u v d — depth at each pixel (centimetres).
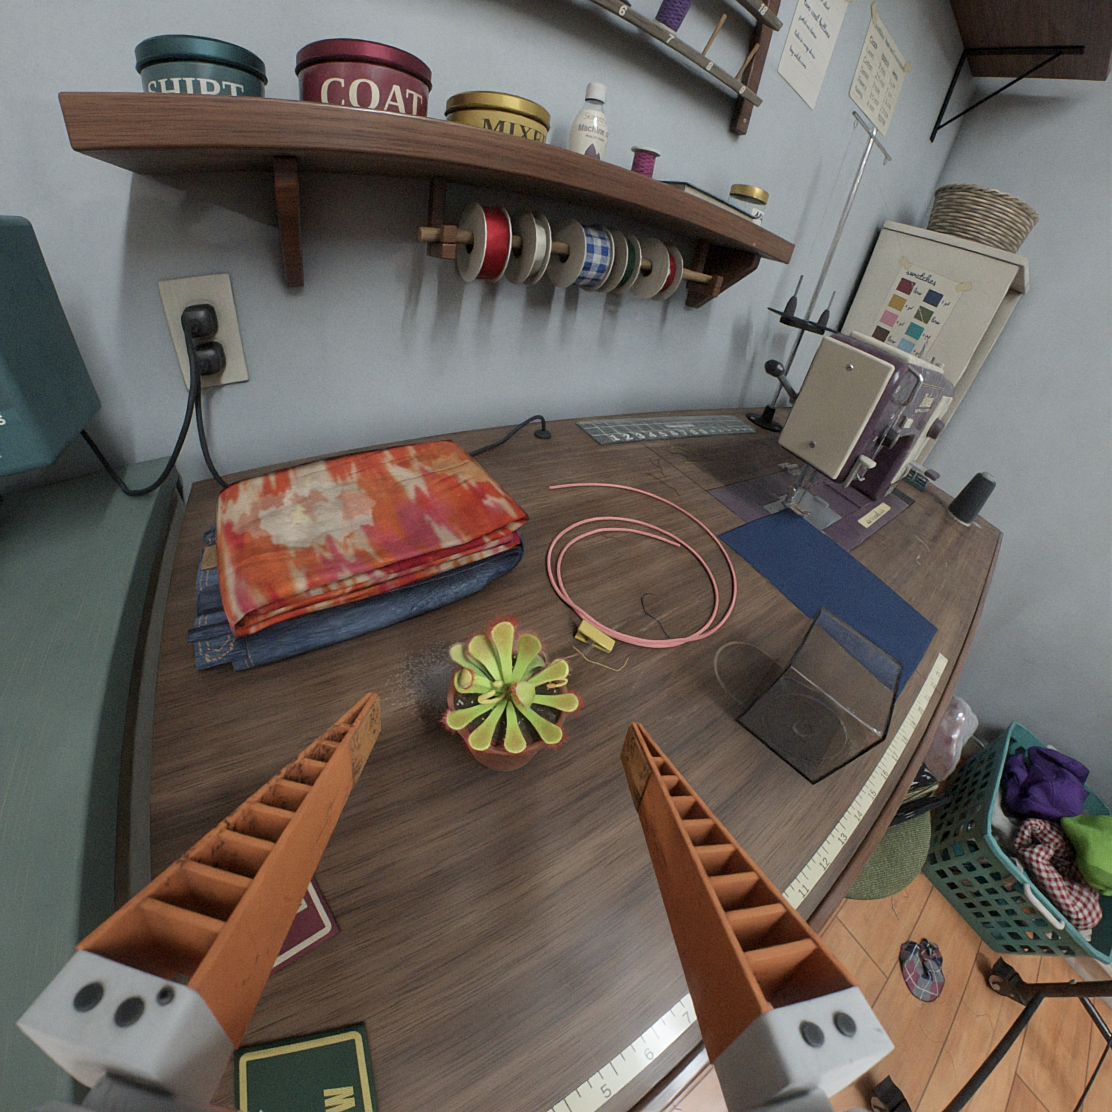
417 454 37.9
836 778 24.1
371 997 12.5
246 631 21.8
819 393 39.0
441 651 28.4
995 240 57.3
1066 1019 43.8
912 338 75.8
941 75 50.9
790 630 35.2
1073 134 46.5
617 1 25.0
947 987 53.5
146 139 14.1
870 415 35.2
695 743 25.6
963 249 59.9
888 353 35.1
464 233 33.7
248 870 7.1
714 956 6.8
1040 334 67.5
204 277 28.5
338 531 29.0
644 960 15.4
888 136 56.7
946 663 34.3
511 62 29.0
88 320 24.5
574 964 15.0
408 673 26.6
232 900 6.0
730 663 31.4
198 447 37.9
